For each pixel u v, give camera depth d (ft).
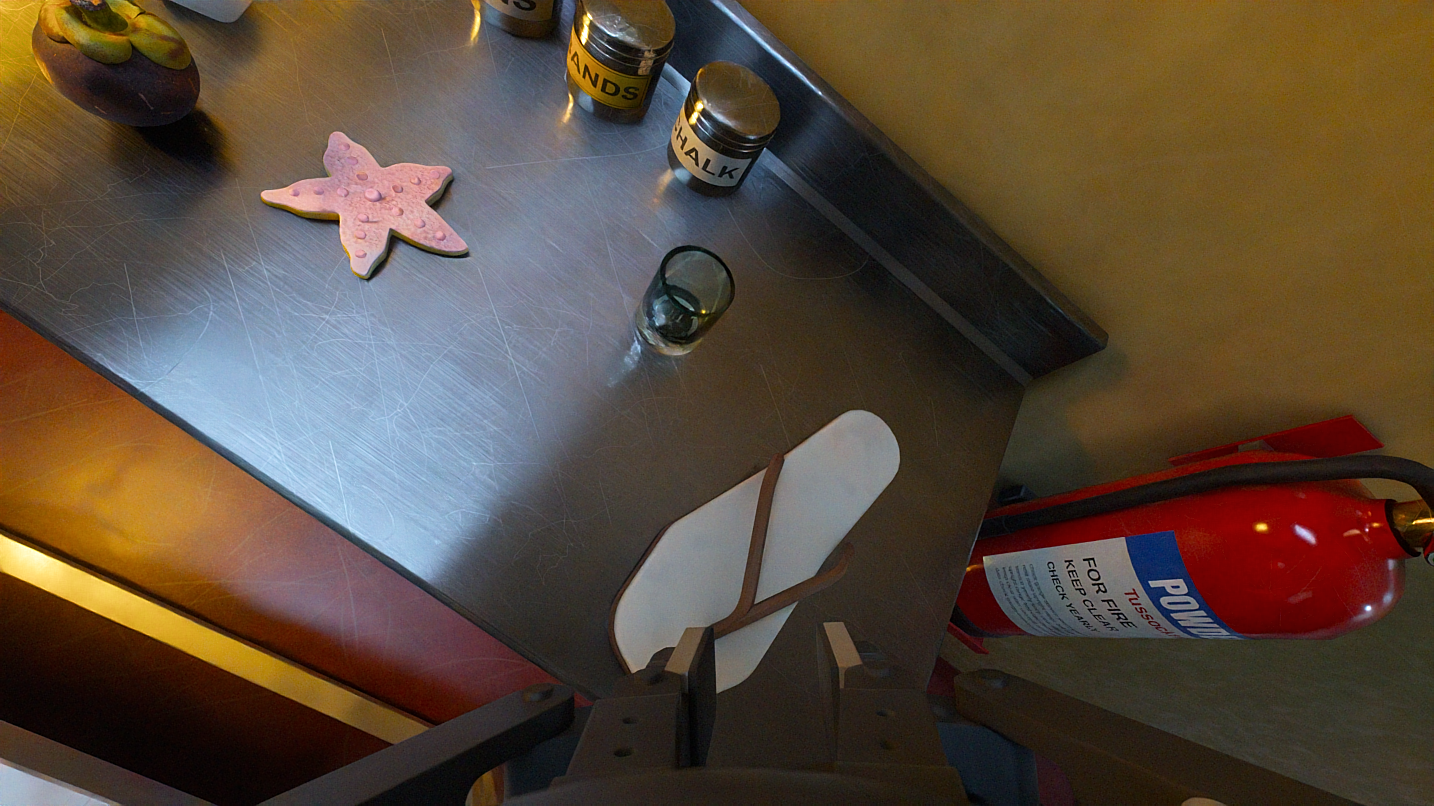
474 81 1.378
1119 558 1.635
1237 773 0.222
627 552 1.154
